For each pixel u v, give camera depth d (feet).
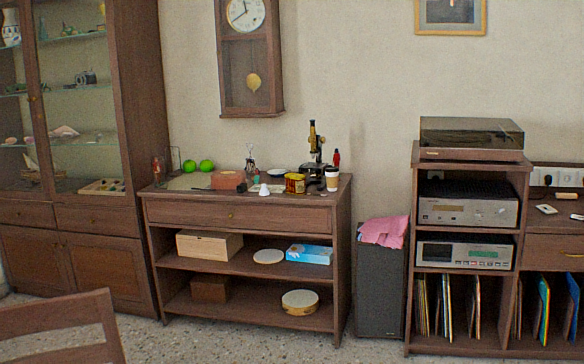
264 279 9.131
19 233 8.751
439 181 7.104
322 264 7.713
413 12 7.098
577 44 6.576
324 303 8.255
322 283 8.838
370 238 7.252
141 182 7.908
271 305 8.261
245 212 7.207
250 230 7.290
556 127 7.037
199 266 7.799
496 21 6.813
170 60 8.348
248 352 7.569
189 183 7.880
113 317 3.409
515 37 6.808
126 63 7.286
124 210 7.851
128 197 7.742
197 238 7.962
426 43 7.193
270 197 6.986
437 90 7.368
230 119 8.399
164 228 8.275
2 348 7.481
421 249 6.622
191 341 7.891
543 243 6.084
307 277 7.302
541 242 6.088
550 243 6.058
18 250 8.919
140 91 7.740
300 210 6.969
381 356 7.306
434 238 6.675
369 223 7.755
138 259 8.083
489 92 7.165
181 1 7.964
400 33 7.247
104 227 8.070
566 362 6.636
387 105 7.644
